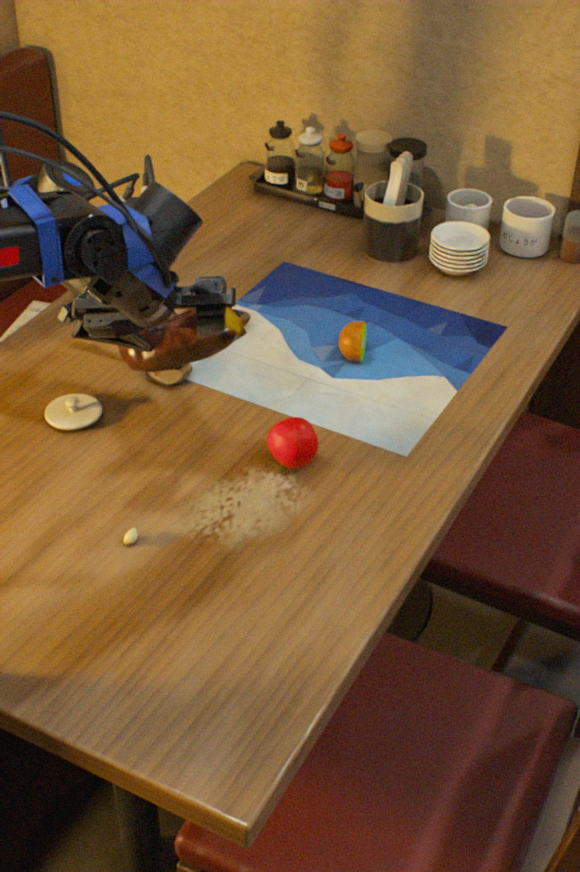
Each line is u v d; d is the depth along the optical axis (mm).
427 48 1825
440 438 1456
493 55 1780
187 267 1792
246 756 1074
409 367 1580
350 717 1454
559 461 1861
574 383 2025
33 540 1302
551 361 1634
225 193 1995
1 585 1246
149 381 1549
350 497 1365
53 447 1435
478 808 1351
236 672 1153
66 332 1643
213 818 1031
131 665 1159
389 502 1359
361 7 1840
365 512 1344
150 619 1209
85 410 1479
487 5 1741
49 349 1608
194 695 1130
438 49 1817
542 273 1786
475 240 1775
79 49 2156
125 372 1565
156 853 1724
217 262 1805
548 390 2060
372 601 1232
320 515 1339
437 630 2160
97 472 1398
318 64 1933
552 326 1666
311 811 1346
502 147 1857
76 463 1411
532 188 1871
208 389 1536
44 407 1501
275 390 1534
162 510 1344
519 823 1335
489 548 1699
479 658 2107
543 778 1385
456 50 1804
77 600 1229
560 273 1787
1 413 1490
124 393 1527
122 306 1091
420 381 1554
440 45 1812
